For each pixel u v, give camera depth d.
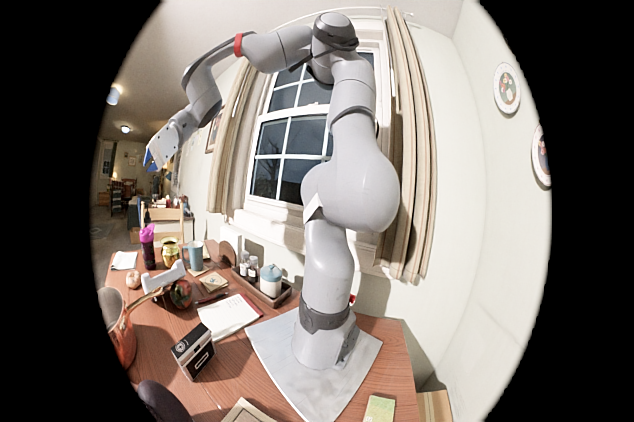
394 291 0.493
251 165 0.833
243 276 0.519
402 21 0.278
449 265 0.402
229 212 0.801
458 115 0.352
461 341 0.274
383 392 0.168
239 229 0.781
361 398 0.164
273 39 0.207
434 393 0.200
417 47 0.386
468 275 0.353
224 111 0.647
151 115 0.939
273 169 7.380
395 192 0.167
